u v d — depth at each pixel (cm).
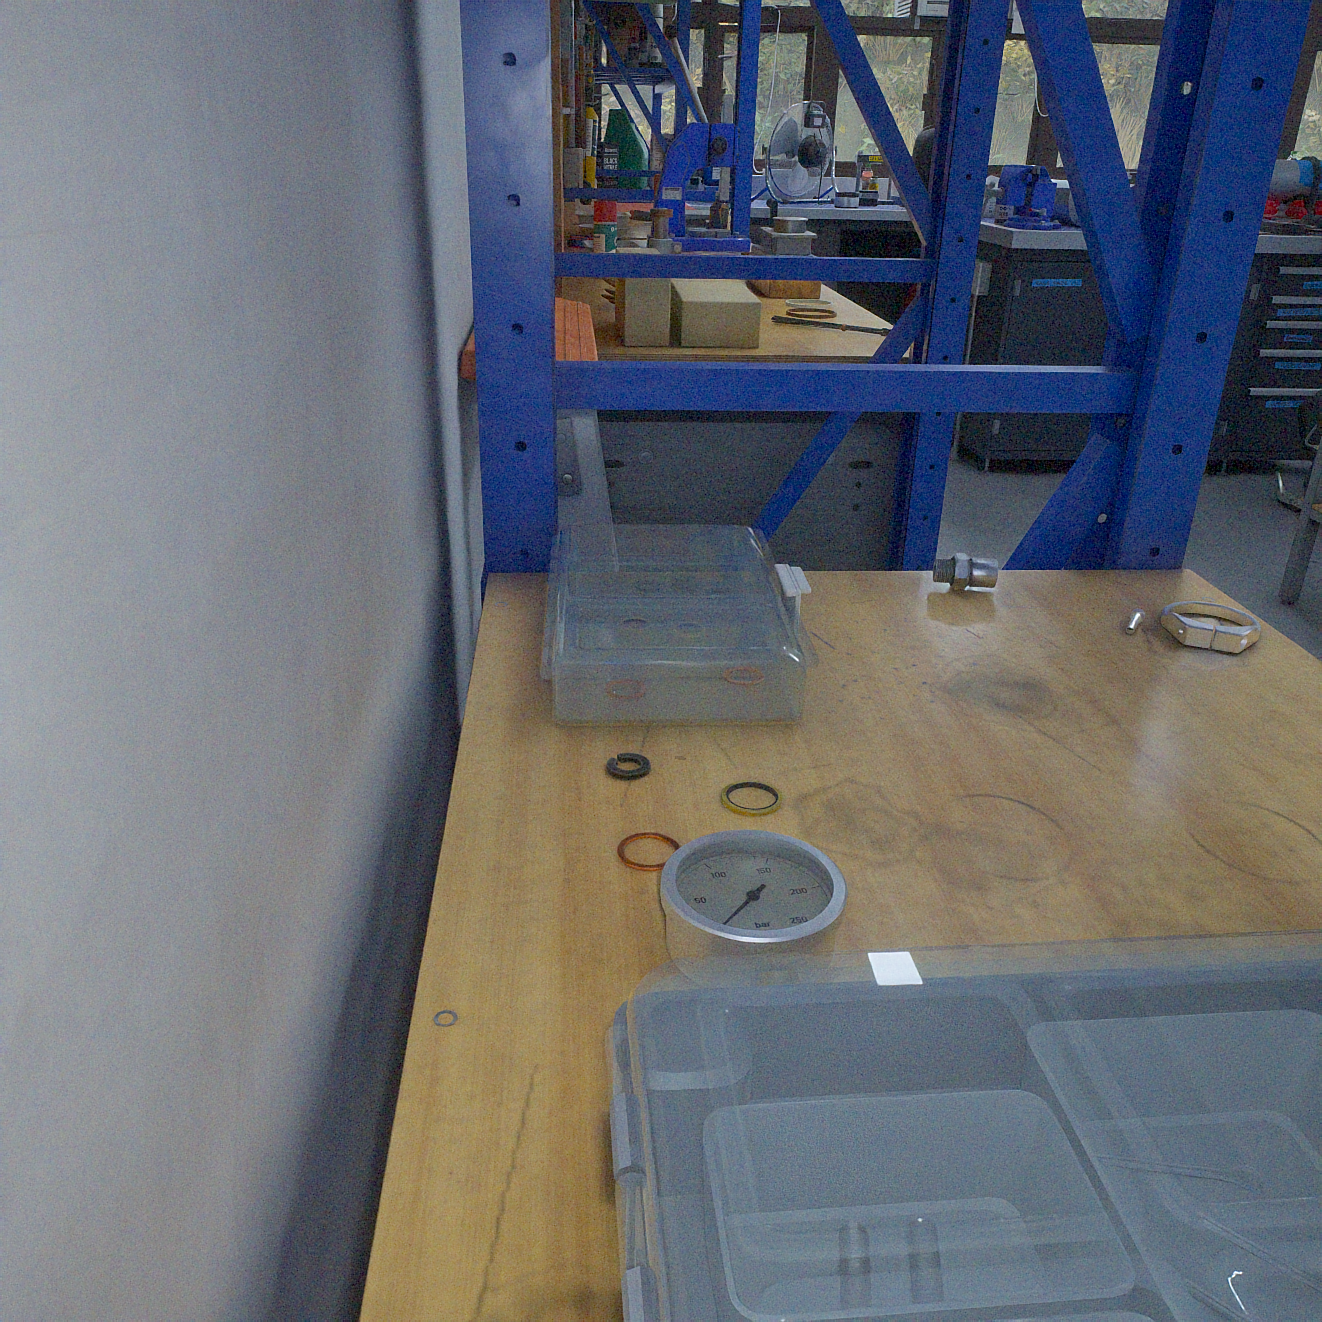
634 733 57.2
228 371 29.4
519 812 50.3
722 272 148.0
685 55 480.0
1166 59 73.7
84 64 20.8
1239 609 74.8
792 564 173.9
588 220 333.0
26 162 18.5
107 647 21.5
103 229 21.5
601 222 232.0
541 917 43.6
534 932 42.8
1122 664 66.4
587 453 95.0
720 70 652.1
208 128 28.0
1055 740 57.7
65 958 19.6
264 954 32.2
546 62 65.0
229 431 29.4
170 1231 24.5
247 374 31.1
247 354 31.2
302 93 38.1
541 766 54.0
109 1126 21.4
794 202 612.6
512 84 65.3
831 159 631.8
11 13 18.1
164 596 24.6
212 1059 27.5
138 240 23.3
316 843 38.9
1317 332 424.4
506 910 44.0
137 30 23.4
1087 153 72.0
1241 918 44.7
